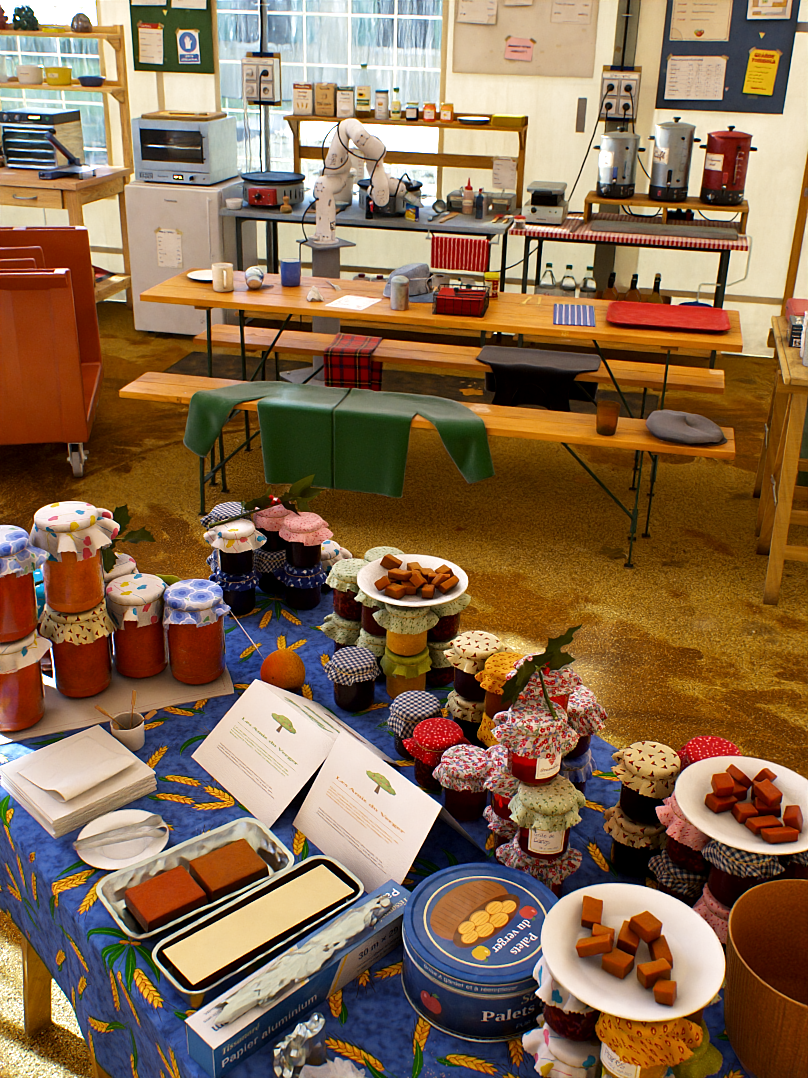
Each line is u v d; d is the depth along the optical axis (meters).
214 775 1.662
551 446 5.112
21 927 1.650
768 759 3.017
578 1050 1.140
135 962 1.343
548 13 6.037
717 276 6.209
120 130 6.862
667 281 6.481
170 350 6.339
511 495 4.592
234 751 1.671
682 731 3.124
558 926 1.160
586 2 5.972
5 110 6.541
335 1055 1.232
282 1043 1.183
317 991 1.281
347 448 4.071
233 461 4.852
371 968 1.343
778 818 1.338
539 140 6.326
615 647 3.524
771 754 3.038
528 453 5.025
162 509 4.383
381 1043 1.247
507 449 5.064
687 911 1.180
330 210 5.524
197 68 6.585
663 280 6.484
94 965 1.389
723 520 4.419
